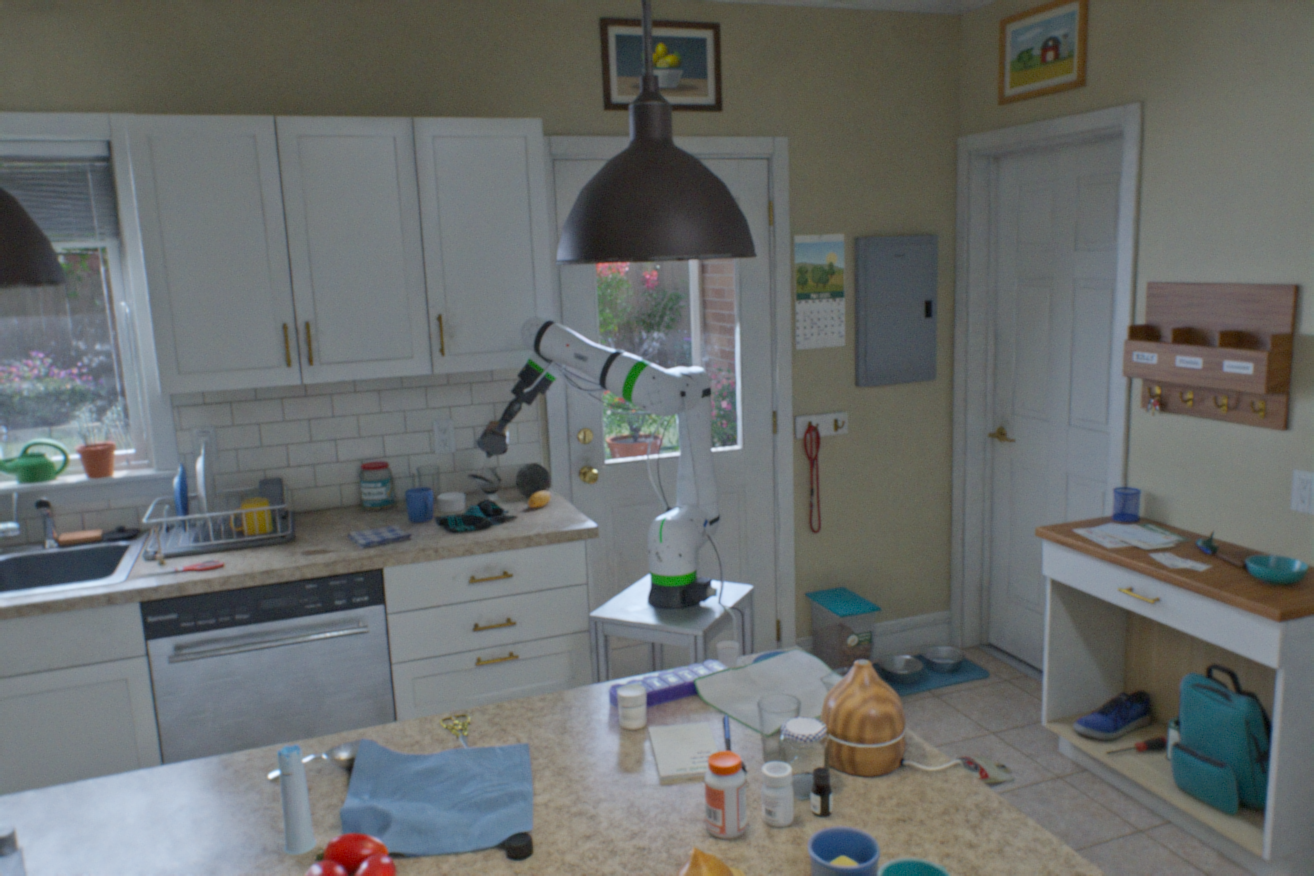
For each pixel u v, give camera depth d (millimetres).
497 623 2927
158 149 2708
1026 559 4003
